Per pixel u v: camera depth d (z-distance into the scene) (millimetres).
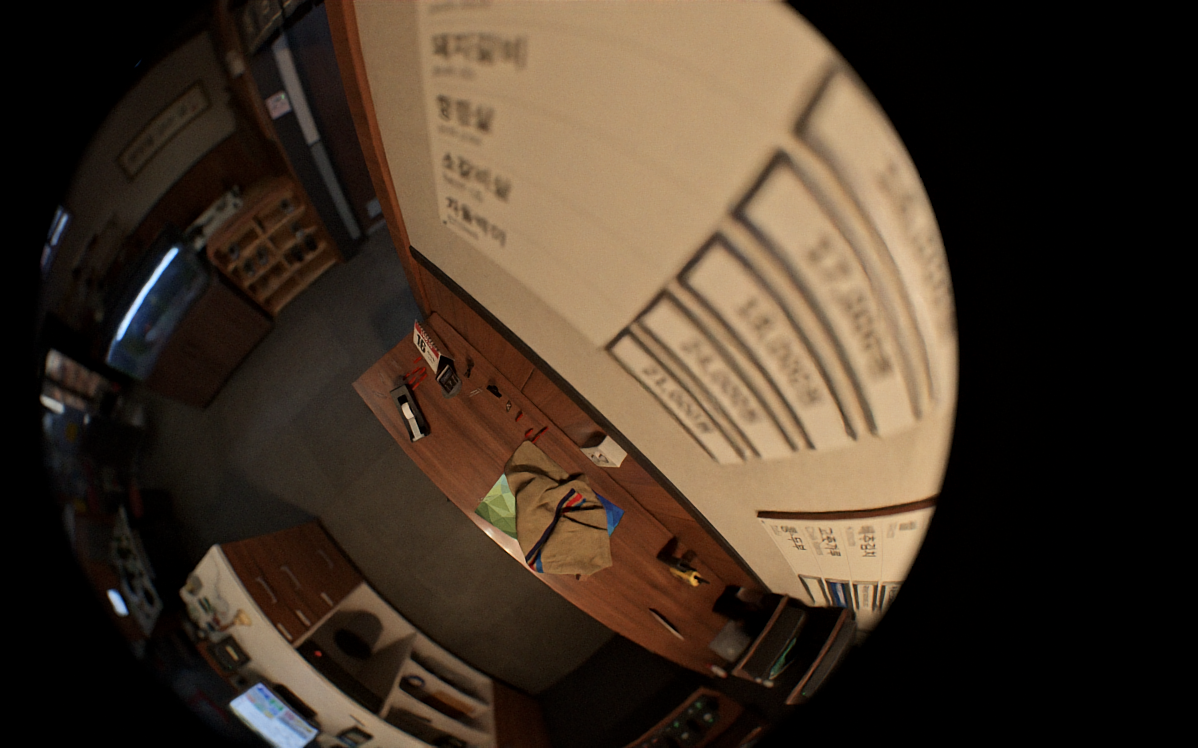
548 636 1148
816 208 57
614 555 630
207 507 1219
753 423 189
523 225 278
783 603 228
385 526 1386
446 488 692
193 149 1114
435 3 87
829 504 123
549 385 596
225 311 1267
